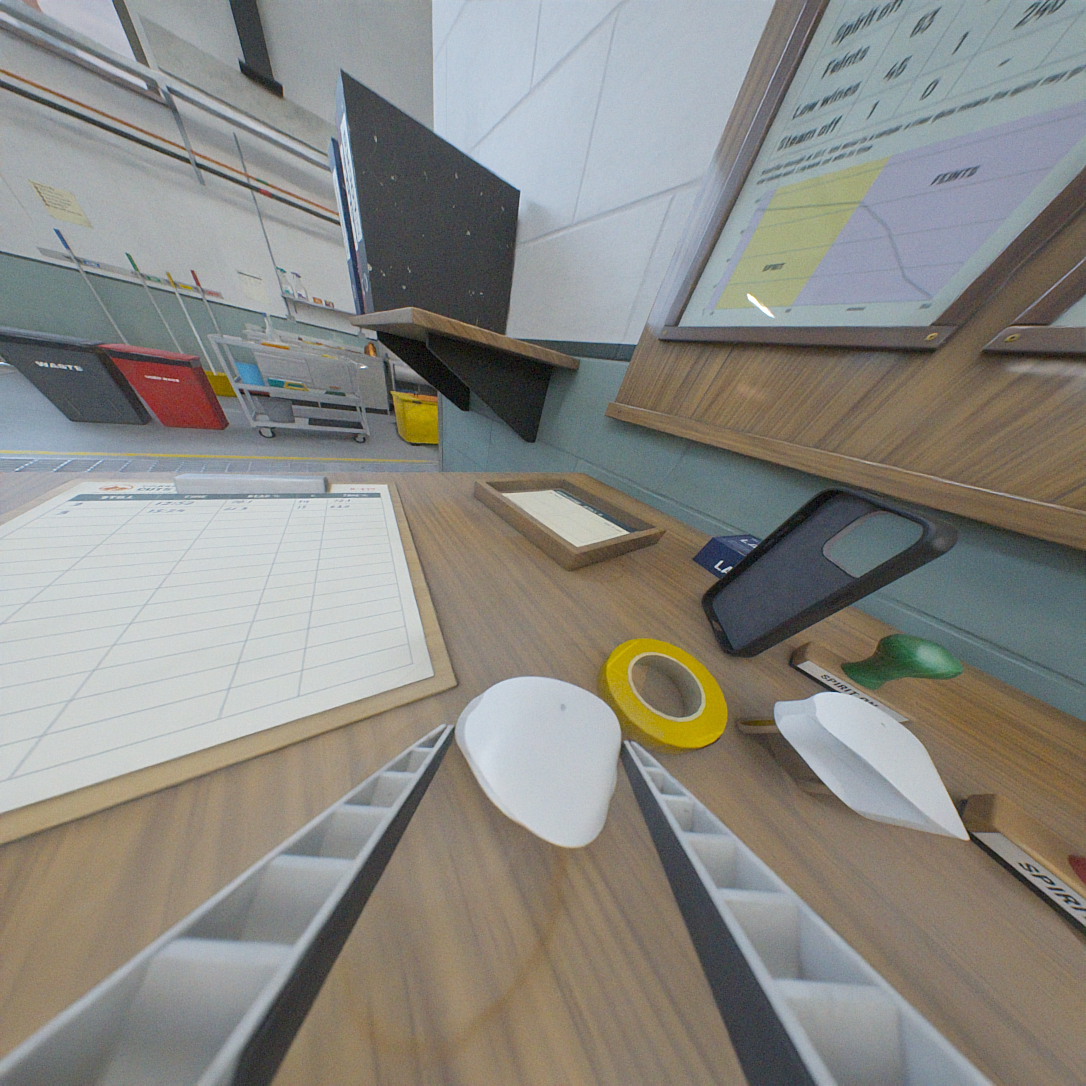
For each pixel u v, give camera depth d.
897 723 0.129
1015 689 0.232
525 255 0.589
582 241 0.476
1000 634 0.247
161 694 0.114
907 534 0.275
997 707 0.209
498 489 0.368
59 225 2.409
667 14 0.319
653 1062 0.071
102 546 0.172
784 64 0.241
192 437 2.121
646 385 0.424
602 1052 0.071
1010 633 0.243
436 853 0.094
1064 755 0.182
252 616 0.151
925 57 0.198
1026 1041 0.085
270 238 2.960
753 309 0.303
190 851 0.085
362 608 0.170
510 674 0.156
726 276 0.315
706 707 0.144
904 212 0.219
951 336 0.216
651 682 0.169
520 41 0.474
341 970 0.074
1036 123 0.176
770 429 0.320
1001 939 0.103
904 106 0.208
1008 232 0.190
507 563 0.248
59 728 0.099
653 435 0.461
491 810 0.106
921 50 0.198
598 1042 0.072
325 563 0.197
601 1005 0.076
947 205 0.205
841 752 0.115
